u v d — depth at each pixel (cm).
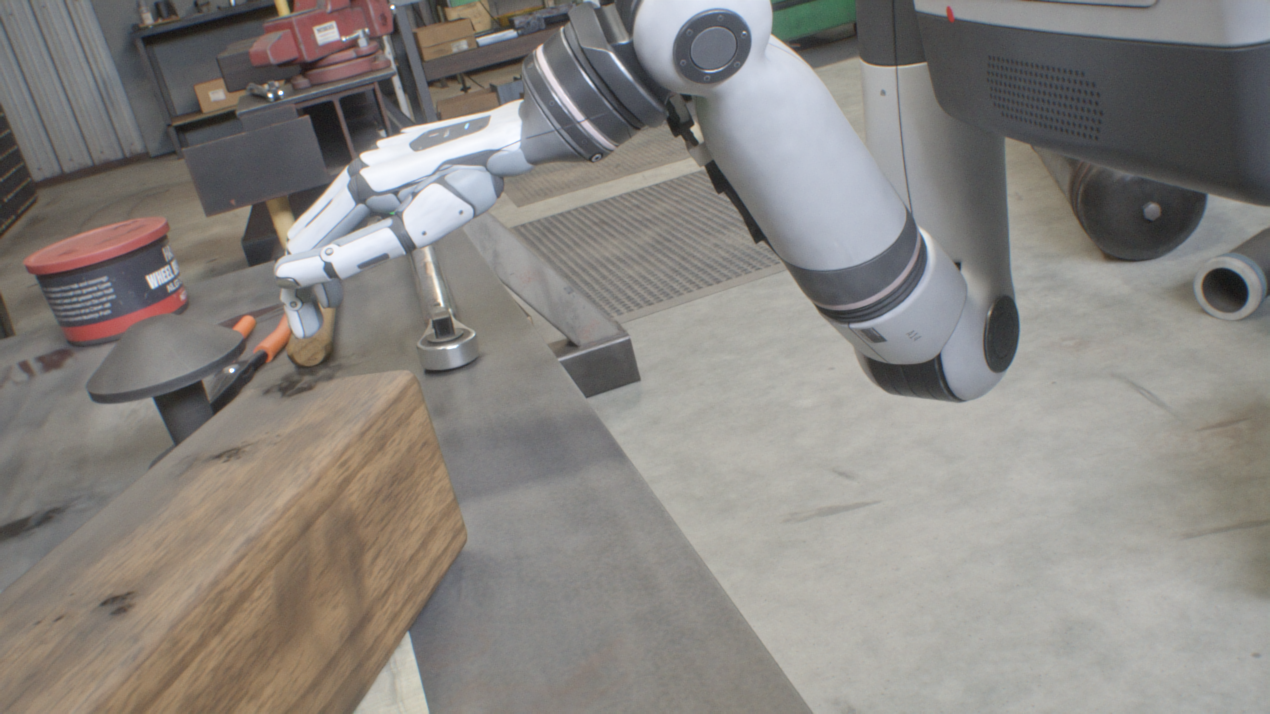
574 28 57.8
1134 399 238.0
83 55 915.3
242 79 285.1
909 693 173.4
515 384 74.3
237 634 39.1
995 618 184.7
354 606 45.8
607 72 56.4
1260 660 163.7
